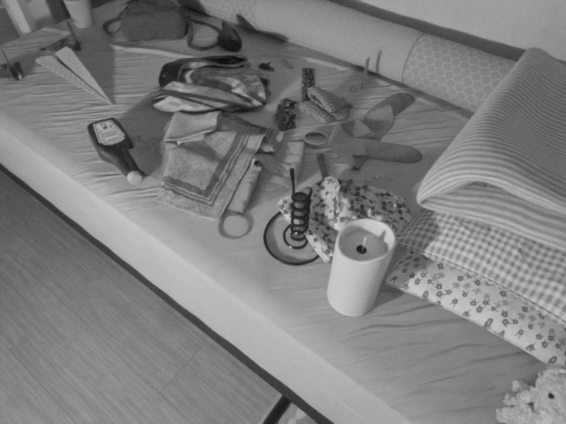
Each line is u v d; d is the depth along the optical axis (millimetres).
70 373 1190
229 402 1139
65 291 1369
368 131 1038
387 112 1079
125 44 1358
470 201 609
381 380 641
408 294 740
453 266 619
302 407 959
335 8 1222
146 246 894
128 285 1385
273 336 744
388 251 582
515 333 631
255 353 890
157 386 1167
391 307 723
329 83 1204
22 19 1431
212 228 842
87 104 1128
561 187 530
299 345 697
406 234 653
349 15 1198
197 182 895
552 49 1046
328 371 681
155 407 1130
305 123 1076
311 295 740
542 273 546
